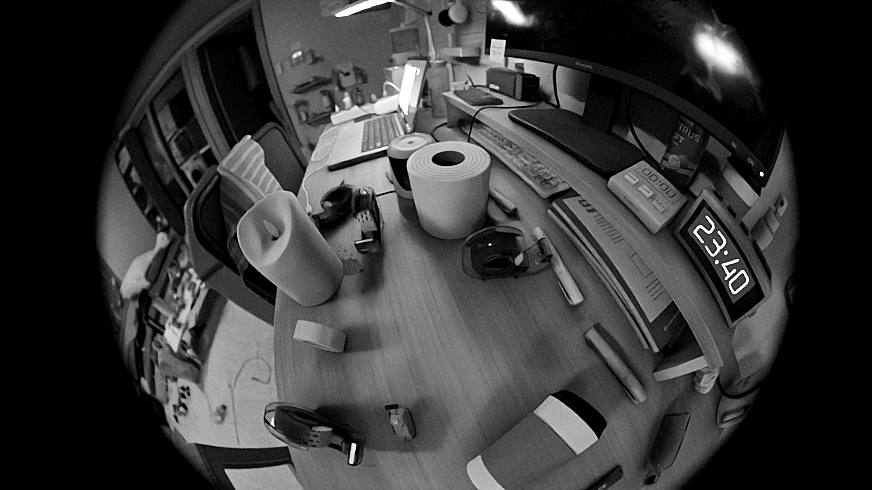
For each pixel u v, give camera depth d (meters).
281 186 0.409
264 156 0.352
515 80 0.391
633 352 0.153
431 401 0.155
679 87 0.090
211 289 0.979
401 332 0.206
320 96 1.614
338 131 0.669
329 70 1.467
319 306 0.226
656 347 0.128
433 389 0.164
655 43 0.085
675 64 0.079
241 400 0.498
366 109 0.739
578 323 0.193
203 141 1.817
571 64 0.206
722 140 0.066
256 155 0.310
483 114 0.348
